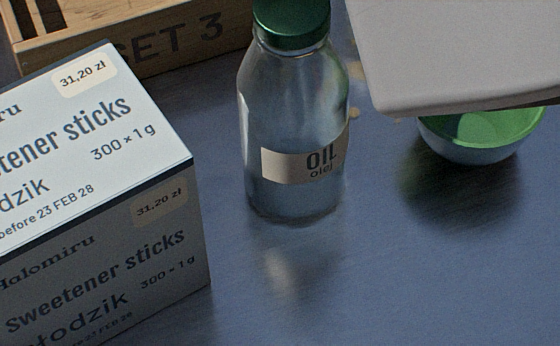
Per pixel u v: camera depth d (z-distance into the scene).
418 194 0.747
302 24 0.614
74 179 0.602
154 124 0.620
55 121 0.622
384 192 0.749
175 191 0.622
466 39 0.369
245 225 0.737
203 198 0.749
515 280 0.712
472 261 0.720
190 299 0.709
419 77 0.380
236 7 0.781
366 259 0.722
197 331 0.697
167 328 0.699
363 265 0.720
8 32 0.748
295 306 0.705
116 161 0.607
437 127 0.766
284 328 0.697
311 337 0.694
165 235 0.647
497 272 0.715
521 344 0.688
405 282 0.713
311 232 0.733
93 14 0.826
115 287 0.657
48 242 0.591
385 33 0.387
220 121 0.782
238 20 0.792
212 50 0.806
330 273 0.717
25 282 0.605
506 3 0.363
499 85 0.364
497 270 0.716
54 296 0.629
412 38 0.381
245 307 0.705
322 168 0.694
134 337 0.696
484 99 0.368
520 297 0.705
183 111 0.788
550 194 0.745
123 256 0.639
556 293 0.706
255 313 0.703
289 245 0.729
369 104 0.788
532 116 0.730
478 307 0.702
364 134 0.774
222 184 0.755
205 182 0.756
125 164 0.606
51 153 0.611
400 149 0.767
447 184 0.751
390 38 0.386
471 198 0.745
